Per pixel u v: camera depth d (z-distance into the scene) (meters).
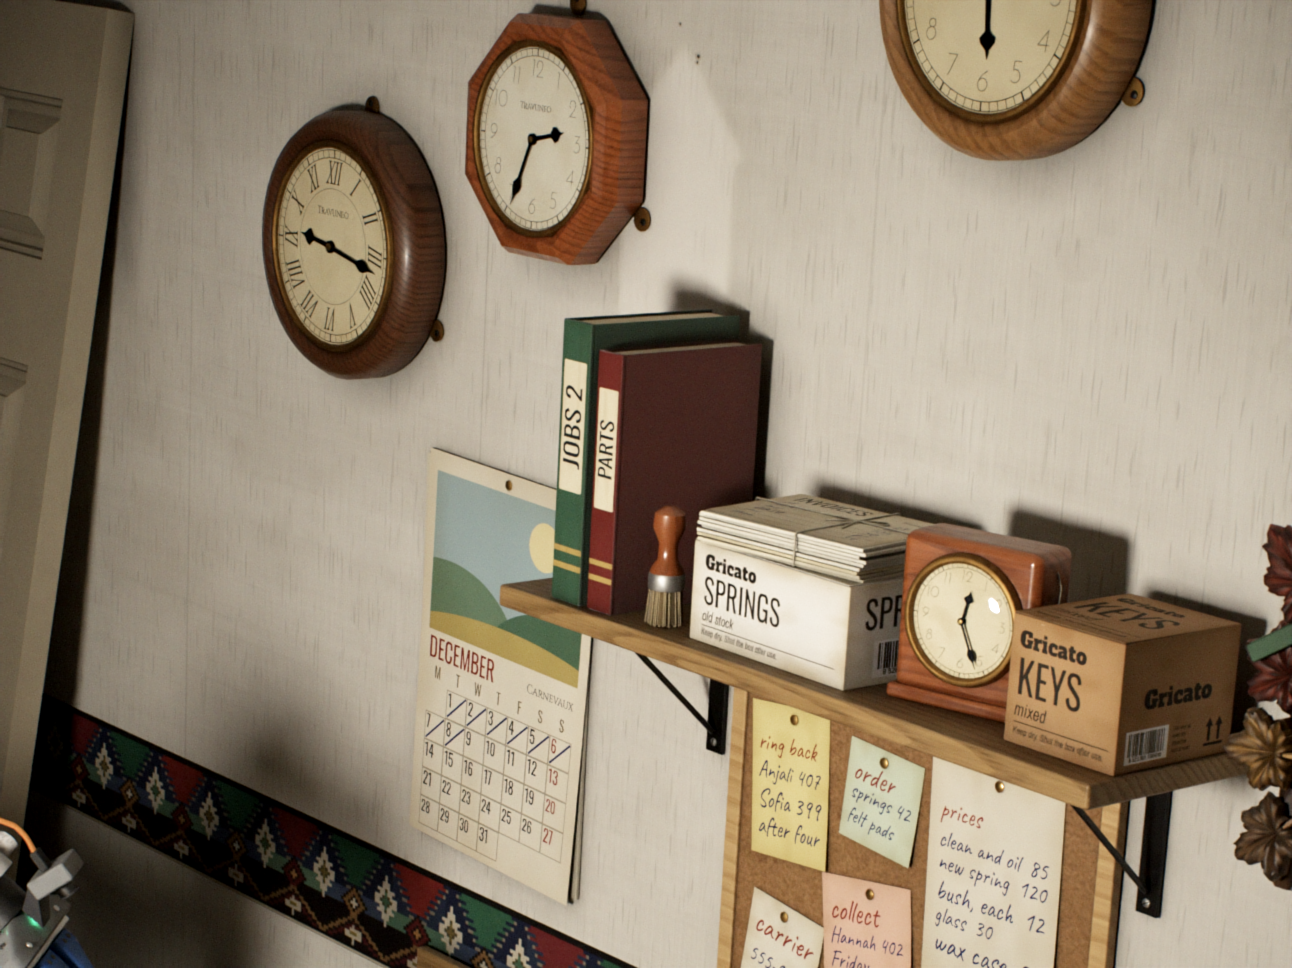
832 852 2.713
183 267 3.416
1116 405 2.413
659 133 2.784
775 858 2.772
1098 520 2.442
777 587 2.484
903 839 2.638
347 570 3.248
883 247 2.586
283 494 3.322
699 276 2.767
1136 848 2.455
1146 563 2.410
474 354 3.034
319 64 3.171
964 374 2.533
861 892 2.689
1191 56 2.316
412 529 3.150
